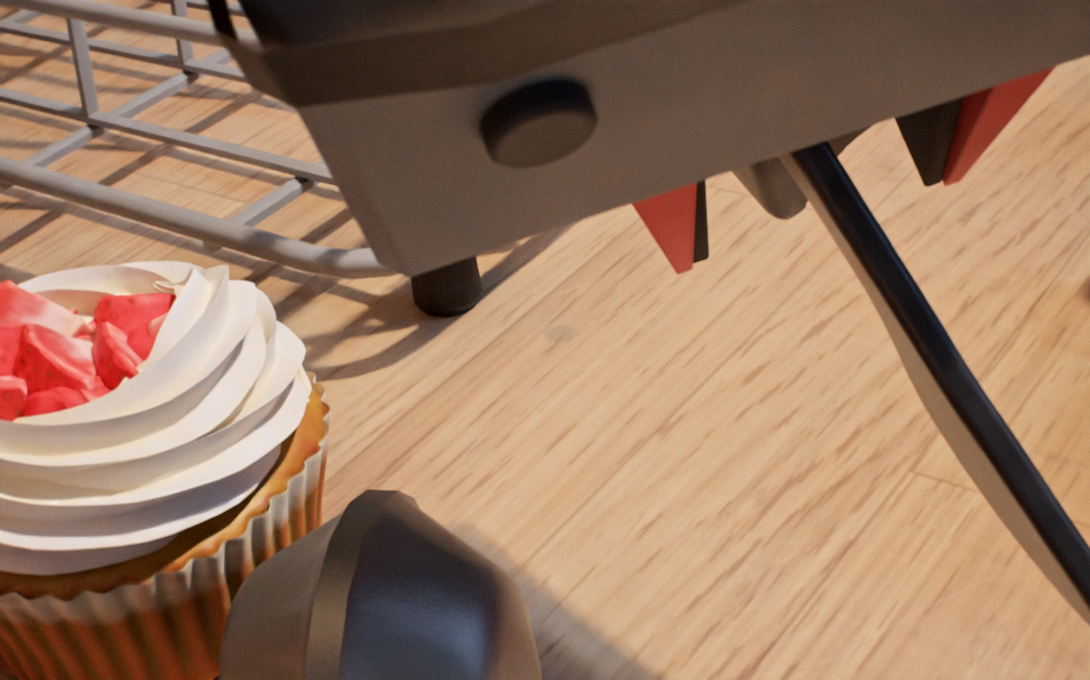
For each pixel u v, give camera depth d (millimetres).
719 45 85
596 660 237
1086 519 251
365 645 189
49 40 407
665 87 88
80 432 216
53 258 356
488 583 200
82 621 223
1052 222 325
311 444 241
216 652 238
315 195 367
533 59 73
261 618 196
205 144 341
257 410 226
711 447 276
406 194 90
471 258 315
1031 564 244
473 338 311
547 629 243
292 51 68
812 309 308
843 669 230
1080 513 252
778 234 332
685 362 297
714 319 308
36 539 214
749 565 250
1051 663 226
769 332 303
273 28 73
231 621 201
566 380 296
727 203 345
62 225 368
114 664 232
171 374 223
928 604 239
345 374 305
